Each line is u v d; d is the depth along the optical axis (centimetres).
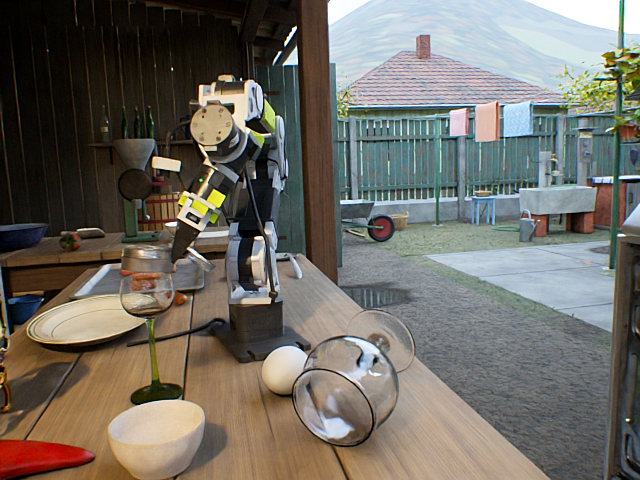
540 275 467.7
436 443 57.7
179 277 150.8
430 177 887.3
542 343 298.4
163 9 463.0
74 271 210.7
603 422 207.3
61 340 90.2
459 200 894.2
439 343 305.8
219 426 63.4
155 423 59.4
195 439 53.3
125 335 100.1
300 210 521.0
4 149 452.1
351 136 839.4
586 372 255.9
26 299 394.1
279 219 523.1
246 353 85.1
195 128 72.0
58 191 465.9
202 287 138.1
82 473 54.3
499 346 296.7
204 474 53.5
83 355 89.9
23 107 450.5
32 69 447.9
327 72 198.9
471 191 870.2
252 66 481.3
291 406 68.0
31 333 94.3
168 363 84.8
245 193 98.0
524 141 914.4
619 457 127.8
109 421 65.7
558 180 927.5
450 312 366.5
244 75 480.9
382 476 52.0
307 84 198.0
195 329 100.3
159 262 76.7
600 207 735.3
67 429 63.9
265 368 69.7
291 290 131.0
